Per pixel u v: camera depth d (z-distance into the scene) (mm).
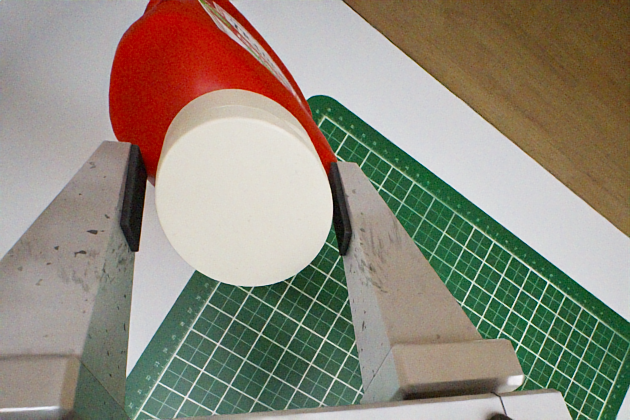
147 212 309
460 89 374
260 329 325
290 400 330
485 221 383
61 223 86
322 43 349
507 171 394
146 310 306
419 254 105
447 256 371
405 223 361
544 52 311
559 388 399
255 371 323
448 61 356
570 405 402
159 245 310
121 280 94
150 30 101
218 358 316
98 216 90
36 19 294
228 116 87
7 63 289
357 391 345
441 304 96
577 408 404
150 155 111
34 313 73
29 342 69
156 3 155
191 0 131
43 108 293
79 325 73
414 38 353
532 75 330
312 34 347
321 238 114
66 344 70
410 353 81
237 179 96
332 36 352
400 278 98
